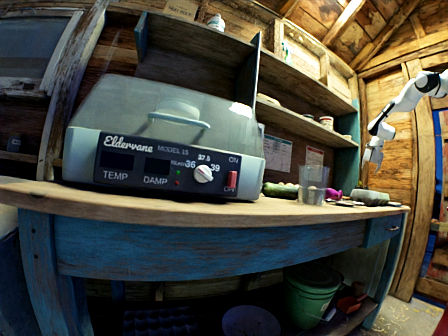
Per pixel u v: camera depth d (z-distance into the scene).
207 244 0.254
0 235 0.146
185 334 0.490
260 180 0.361
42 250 0.148
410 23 0.886
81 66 0.607
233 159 0.300
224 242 0.266
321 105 1.121
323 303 0.564
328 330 0.556
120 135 0.226
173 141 0.263
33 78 0.480
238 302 0.781
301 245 0.339
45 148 0.540
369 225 0.465
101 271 0.190
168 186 0.257
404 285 0.877
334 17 1.097
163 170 0.252
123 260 0.204
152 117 0.244
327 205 0.489
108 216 0.169
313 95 1.013
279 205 0.374
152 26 0.572
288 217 0.274
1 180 0.305
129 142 0.231
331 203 0.590
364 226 0.468
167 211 0.197
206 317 0.645
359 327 0.703
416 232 0.908
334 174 1.235
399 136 1.181
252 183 0.350
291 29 1.121
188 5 0.588
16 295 0.150
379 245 0.848
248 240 0.284
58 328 0.143
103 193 0.218
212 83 0.837
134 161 0.235
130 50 0.746
